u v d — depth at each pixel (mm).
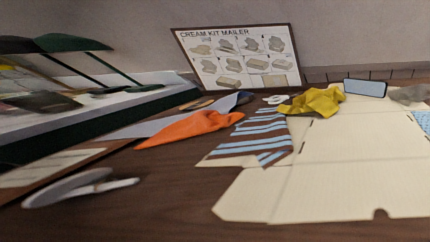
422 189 155
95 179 178
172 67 537
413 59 551
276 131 261
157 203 156
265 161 202
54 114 336
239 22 427
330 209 141
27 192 177
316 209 141
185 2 384
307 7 404
